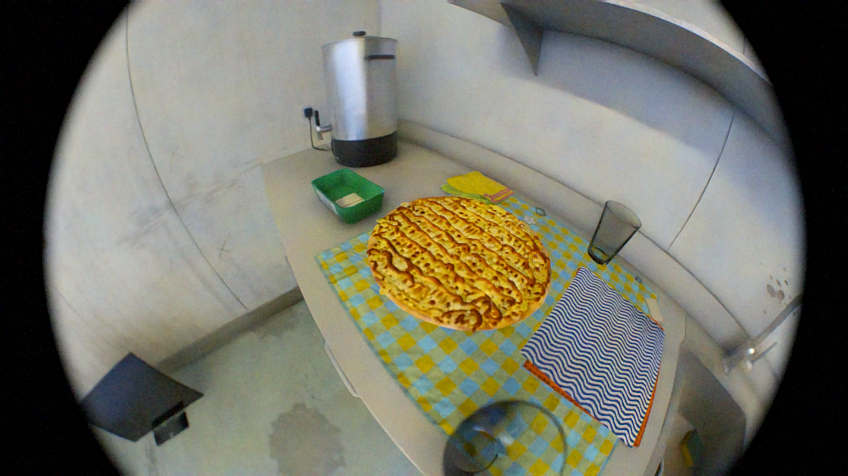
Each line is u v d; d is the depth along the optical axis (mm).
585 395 208
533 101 448
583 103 356
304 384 923
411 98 771
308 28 527
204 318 830
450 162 721
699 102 141
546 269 362
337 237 429
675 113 199
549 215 518
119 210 312
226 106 515
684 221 264
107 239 281
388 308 319
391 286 331
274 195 554
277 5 385
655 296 321
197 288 747
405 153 771
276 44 497
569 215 499
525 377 242
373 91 522
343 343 274
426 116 761
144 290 498
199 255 703
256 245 915
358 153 636
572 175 463
